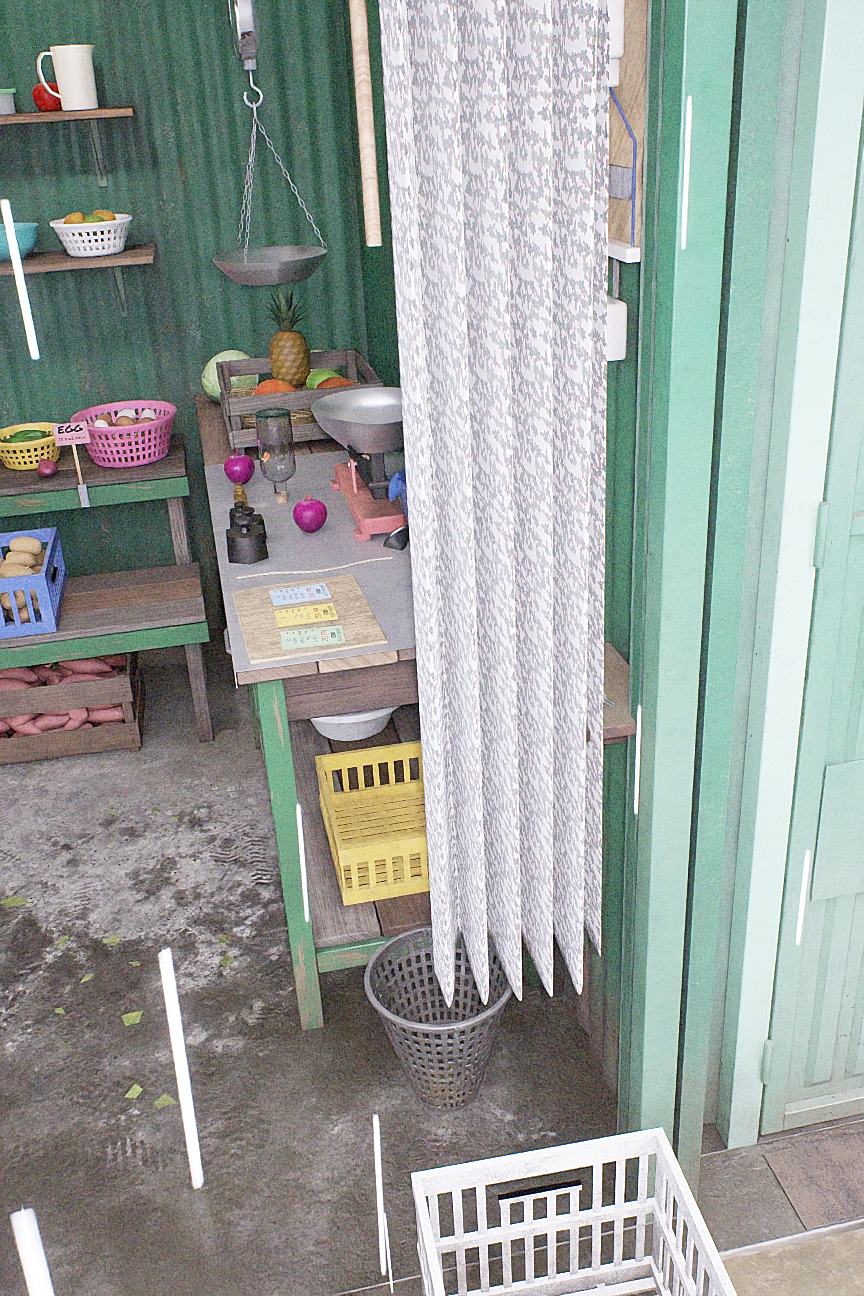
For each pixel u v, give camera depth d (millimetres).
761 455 1516
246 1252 1870
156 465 3373
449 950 1542
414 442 1244
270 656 1943
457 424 1243
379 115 2984
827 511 1486
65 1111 2146
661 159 1218
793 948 1825
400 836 2499
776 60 1157
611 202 1452
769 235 1396
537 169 1146
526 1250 1731
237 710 3467
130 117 3290
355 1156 2024
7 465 3407
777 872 1748
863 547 1562
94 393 3588
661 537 1363
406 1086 2157
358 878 2371
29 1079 2220
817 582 1549
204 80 3290
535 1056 2205
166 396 3636
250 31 2391
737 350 1278
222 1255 1867
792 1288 1787
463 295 1162
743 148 1187
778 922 1792
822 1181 1926
